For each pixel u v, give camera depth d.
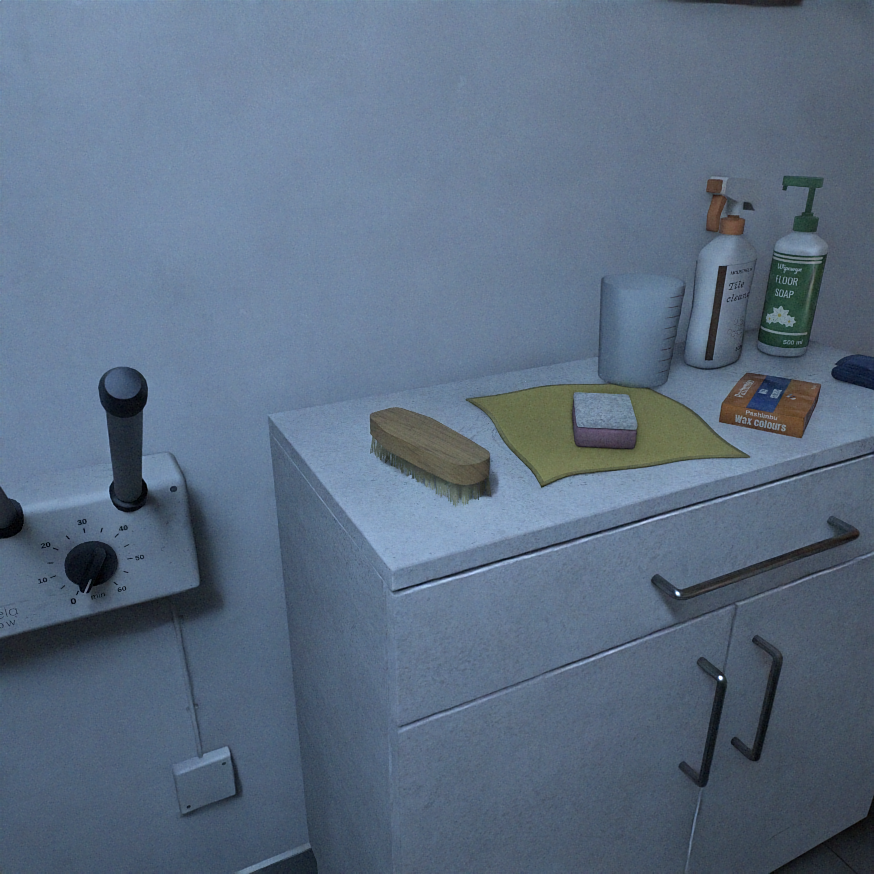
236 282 0.865
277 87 0.809
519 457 0.801
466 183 0.947
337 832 1.003
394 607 0.632
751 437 0.852
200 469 0.929
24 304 0.777
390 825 0.761
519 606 0.699
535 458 0.798
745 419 0.873
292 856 1.235
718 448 0.820
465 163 0.937
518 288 1.039
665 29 0.993
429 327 0.999
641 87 1.009
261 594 1.034
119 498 0.801
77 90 0.731
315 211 0.876
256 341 0.901
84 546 0.802
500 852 0.828
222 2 0.758
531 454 0.807
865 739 1.144
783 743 1.031
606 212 1.058
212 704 1.065
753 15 1.047
